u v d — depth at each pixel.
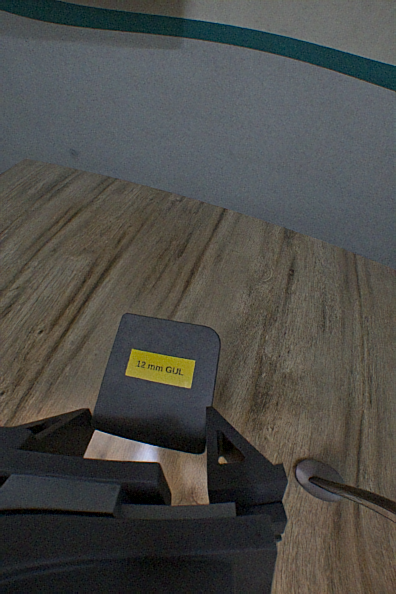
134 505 0.051
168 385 0.116
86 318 0.348
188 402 0.112
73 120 0.663
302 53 0.371
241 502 0.071
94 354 0.317
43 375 0.288
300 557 0.197
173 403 0.112
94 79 0.534
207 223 0.508
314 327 0.384
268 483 0.067
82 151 0.765
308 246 0.504
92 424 0.106
